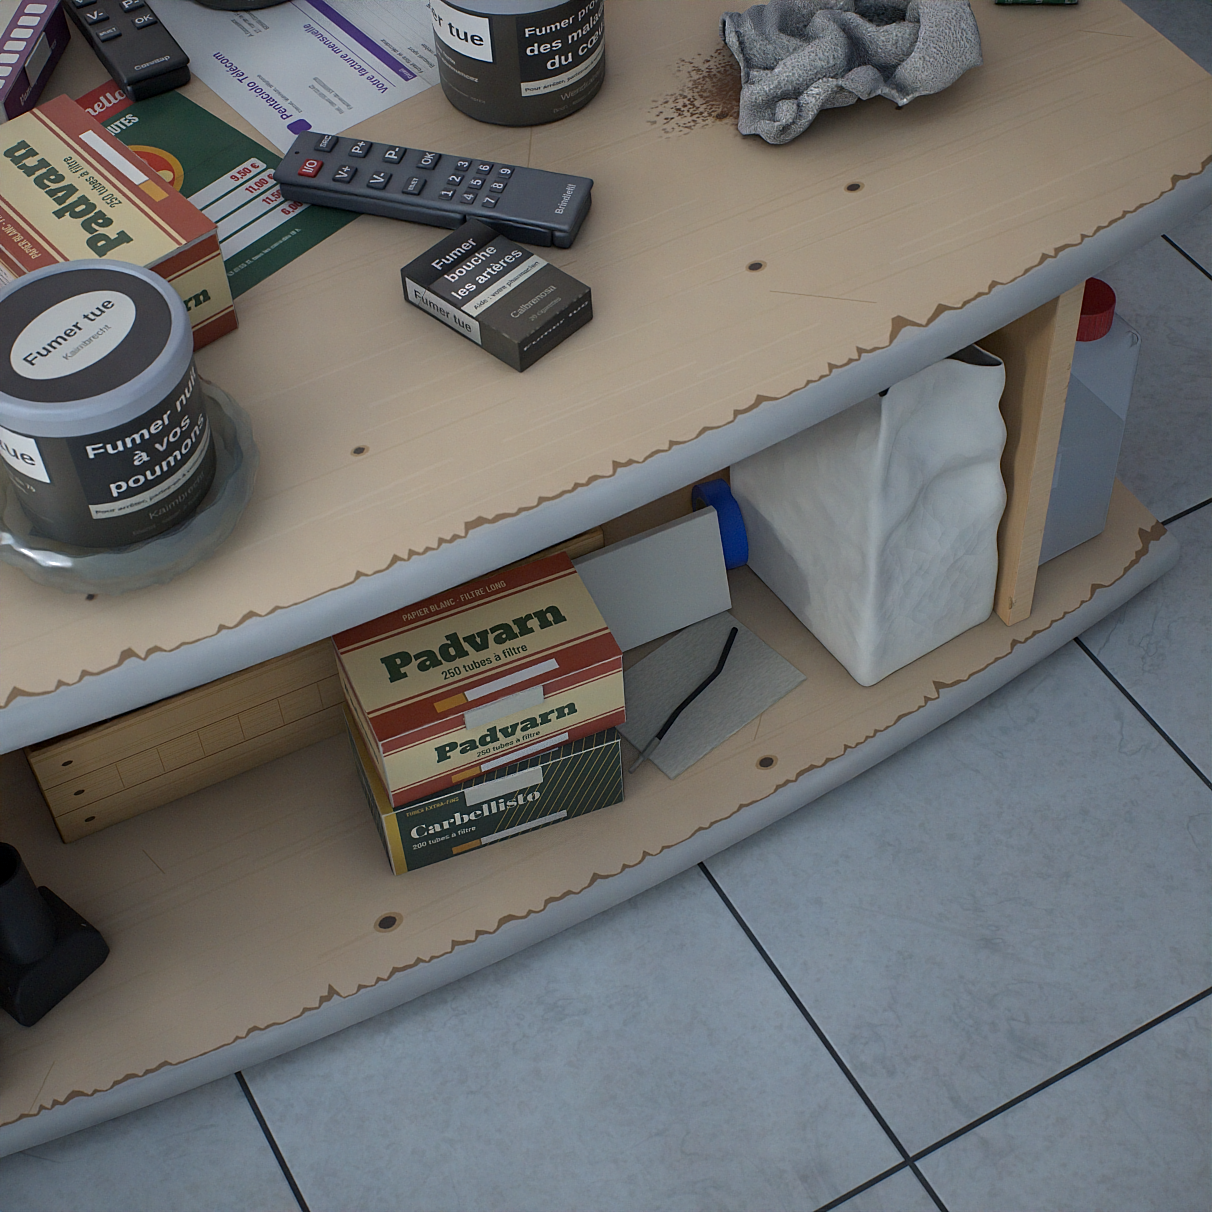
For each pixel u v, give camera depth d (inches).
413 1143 49.86
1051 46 49.55
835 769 53.66
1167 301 67.07
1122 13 50.26
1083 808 55.02
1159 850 54.10
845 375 42.94
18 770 54.62
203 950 50.95
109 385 37.33
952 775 55.87
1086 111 47.95
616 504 41.56
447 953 50.61
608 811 53.01
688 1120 49.93
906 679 55.23
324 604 39.71
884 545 51.25
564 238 45.36
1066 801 55.18
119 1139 50.25
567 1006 52.00
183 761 52.86
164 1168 49.73
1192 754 55.95
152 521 39.62
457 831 51.57
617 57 50.01
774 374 42.98
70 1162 49.93
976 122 47.87
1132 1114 49.52
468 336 43.89
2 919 47.65
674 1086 50.50
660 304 44.46
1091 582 57.04
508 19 46.06
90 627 39.50
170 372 37.71
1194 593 59.44
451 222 45.99
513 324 42.99
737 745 54.12
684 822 52.70
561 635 49.69
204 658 39.21
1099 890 53.43
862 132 47.82
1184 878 53.54
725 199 46.53
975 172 46.75
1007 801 55.27
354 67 50.20
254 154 48.27
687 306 44.39
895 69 47.75
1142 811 54.88
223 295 43.64
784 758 53.80
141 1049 49.32
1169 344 65.83
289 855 52.59
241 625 39.37
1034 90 48.52
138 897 51.99
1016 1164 48.86
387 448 42.13
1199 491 61.87
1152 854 54.04
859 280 44.67
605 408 42.57
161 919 51.56
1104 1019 51.12
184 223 42.56
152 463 38.65
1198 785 55.32
